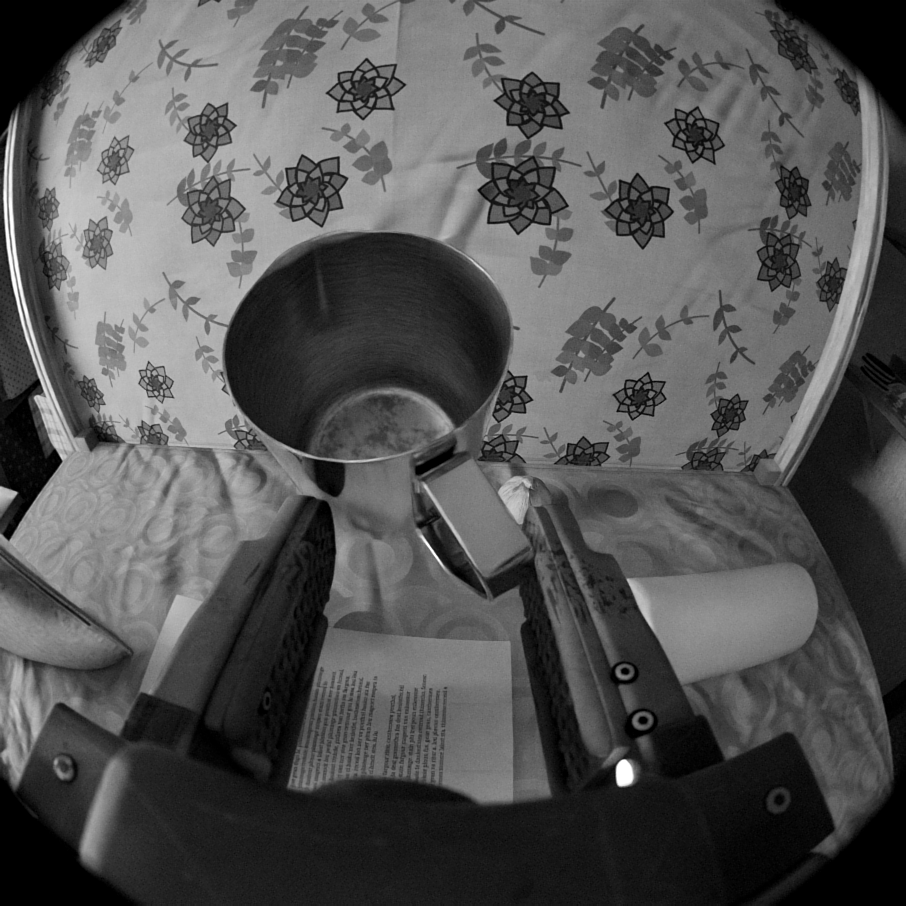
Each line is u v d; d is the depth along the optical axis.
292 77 0.205
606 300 0.336
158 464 0.425
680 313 0.337
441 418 0.183
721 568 0.342
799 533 0.373
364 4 0.162
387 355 0.168
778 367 0.361
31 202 0.205
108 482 0.391
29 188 0.190
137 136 0.208
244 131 0.233
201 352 0.372
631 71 0.195
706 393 0.391
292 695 0.068
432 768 0.212
